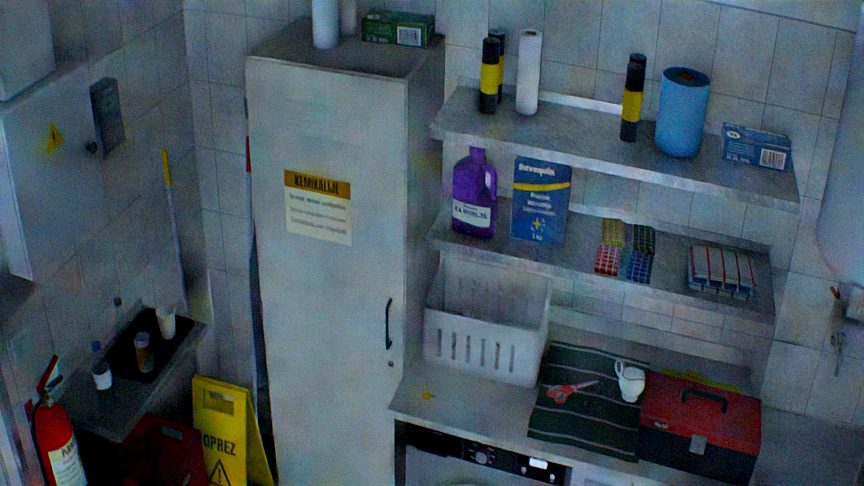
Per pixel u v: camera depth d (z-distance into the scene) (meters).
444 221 2.880
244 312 3.687
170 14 3.048
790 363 2.959
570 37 2.728
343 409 3.110
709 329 3.009
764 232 2.789
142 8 2.864
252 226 3.471
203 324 3.068
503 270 3.073
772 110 2.609
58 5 2.416
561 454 2.621
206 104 3.289
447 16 2.830
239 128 3.286
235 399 3.286
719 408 2.555
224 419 3.324
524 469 2.763
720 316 2.974
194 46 3.192
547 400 2.824
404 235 2.715
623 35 2.669
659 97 2.716
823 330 2.864
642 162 2.493
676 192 2.834
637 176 2.470
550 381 2.903
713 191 2.412
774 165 2.499
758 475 3.176
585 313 3.128
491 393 2.843
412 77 2.540
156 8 2.950
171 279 3.350
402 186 2.632
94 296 2.838
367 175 2.655
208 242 3.586
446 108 2.745
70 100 2.403
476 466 2.834
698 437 2.477
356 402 3.075
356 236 2.765
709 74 2.630
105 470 2.989
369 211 2.709
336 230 2.780
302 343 3.037
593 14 2.671
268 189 2.799
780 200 2.356
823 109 2.551
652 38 2.642
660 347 3.083
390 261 2.764
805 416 3.012
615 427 2.727
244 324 3.718
